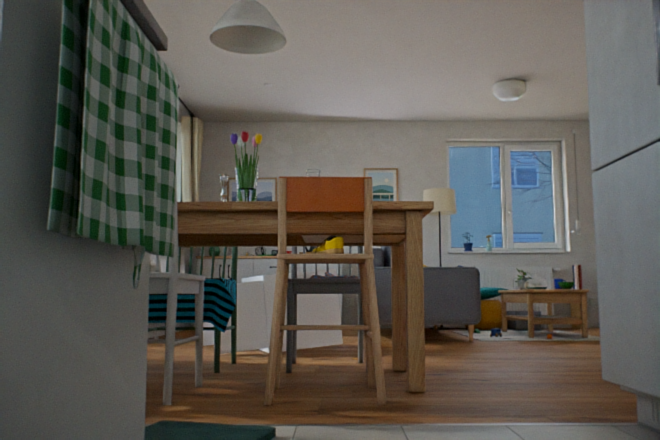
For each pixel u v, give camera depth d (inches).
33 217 31.19
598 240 75.63
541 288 225.41
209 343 191.20
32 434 31.03
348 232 103.26
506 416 79.46
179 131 278.09
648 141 63.49
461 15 190.19
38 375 31.67
